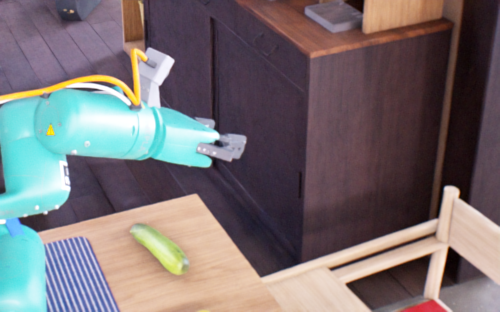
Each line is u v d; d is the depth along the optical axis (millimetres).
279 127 2548
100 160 3309
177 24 3178
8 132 1001
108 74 3971
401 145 2464
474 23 2264
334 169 2421
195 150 1050
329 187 2443
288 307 1646
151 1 3416
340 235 2534
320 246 2526
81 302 1566
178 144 1031
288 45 2346
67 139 936
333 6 2435
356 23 2335
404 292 2546
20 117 996
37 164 978
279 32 2367
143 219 1786
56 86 955
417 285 2569
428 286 1870
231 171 2982
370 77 2327
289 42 2322
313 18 2411
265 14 2466
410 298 2522
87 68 4042
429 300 1856
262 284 1583
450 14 2359
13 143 993
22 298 1135
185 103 3258
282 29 2365
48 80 3955
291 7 2500
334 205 2477
